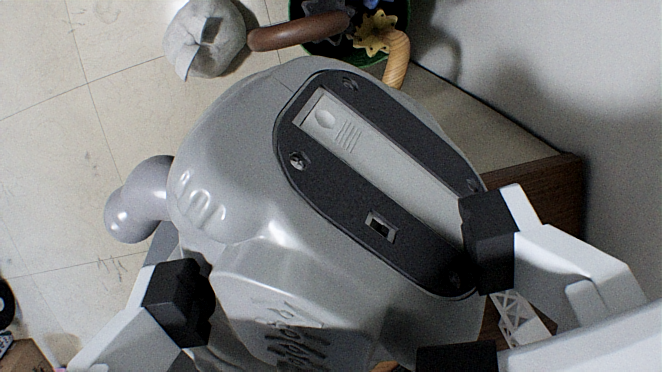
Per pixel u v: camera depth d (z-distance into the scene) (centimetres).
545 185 39.1
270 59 121.8
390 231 9.5
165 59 119.2
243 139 8.6
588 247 7.3
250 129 8.8
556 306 8.1
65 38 113.3
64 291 147.6
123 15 113.0
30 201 132.6
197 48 95.5
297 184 8.7
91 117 123.7
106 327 9.1
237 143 8.4
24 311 151.0
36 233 137.5
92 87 120.1
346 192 9.3
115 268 144.6
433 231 10.3
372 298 8.3
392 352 9.0
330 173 9.3
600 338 5.1
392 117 11.6
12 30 109.8
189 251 11.6
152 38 116.5
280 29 35.7
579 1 33.2
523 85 51.0
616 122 32.9
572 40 36.6
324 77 10.9
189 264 10.6
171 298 9.5
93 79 119.2
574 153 42.1
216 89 123.9
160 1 112.6
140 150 129.1
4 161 126.1
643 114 28.6
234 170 8.1
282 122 9.3
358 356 8.7
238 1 114.7
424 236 9.9
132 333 9.1
